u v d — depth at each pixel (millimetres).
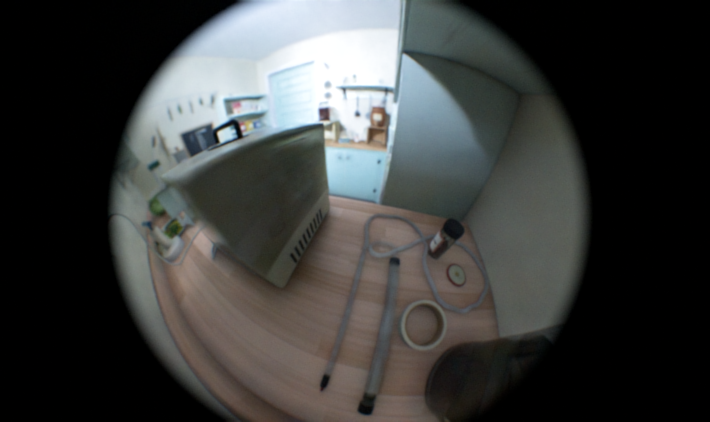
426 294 216
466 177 306
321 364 126
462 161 282
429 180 360
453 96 183
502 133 176
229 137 1168
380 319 188
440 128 251
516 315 94
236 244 110
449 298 201
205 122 822
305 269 261
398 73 289
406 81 199
